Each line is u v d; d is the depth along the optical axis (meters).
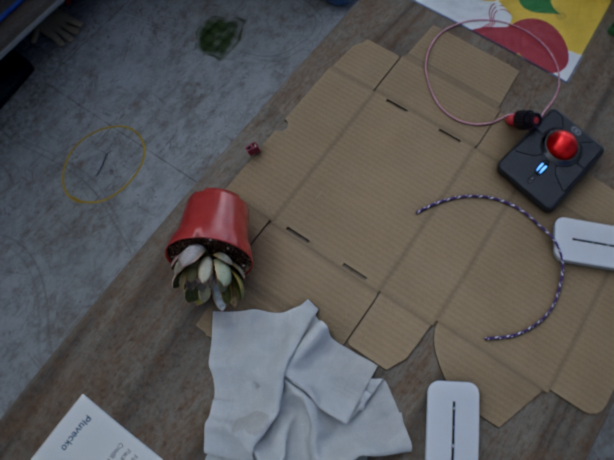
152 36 1.949
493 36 0.913
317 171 0.815
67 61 1.915
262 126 0.848
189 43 1.933
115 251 1.643
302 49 1.916
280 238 0.777
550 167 0.789
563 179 0.782
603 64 0.894
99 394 0.701
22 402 0.696
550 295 0.742
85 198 1.709
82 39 1.951
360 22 0.925
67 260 1.633
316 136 0.837
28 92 1.867
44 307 1.579
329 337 0.717
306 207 0.794
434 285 0.749
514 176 0.789
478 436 0.667
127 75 1.885
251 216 0.789
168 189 1.718
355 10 0.935
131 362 0.717
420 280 0.752
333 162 0.820
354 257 0.765
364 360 0.714
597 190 0.801
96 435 0.681
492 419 0.682
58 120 1.820
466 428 0.669
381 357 0.714
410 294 0.745
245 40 1.934
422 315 0.734
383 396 0.697
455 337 0.722
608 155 0.827
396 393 0.700
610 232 0.762
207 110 1.825
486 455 0.669
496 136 0.836
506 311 0.734
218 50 1.919
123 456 0.672
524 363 0.708
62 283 1.606
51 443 0.677
